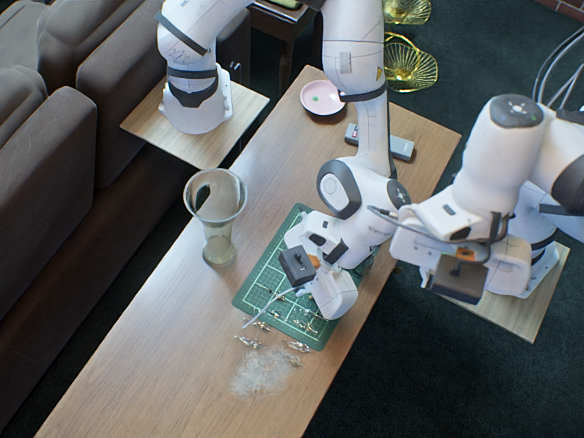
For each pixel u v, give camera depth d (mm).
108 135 1706
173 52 1363
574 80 984
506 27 3037
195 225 1566
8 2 2939
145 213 2182
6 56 2158
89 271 1994
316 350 1431
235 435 1330
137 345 1412
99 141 1719
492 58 2927
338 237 1268
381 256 1554
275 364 1410
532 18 3084
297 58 2850
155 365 1393
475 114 2755
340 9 1180
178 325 1441
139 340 1418
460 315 2296
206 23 1354
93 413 1333
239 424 1342
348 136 1697
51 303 1863
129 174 2033
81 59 1574
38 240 1631
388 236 1242
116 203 1989
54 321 1926
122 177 2026
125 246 2156
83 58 1574
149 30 1597
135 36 1580
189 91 1574
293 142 1703
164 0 1412
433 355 2218
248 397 1371
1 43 2185
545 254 1474
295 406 1367
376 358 2202
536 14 3101
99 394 1353
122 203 2007
